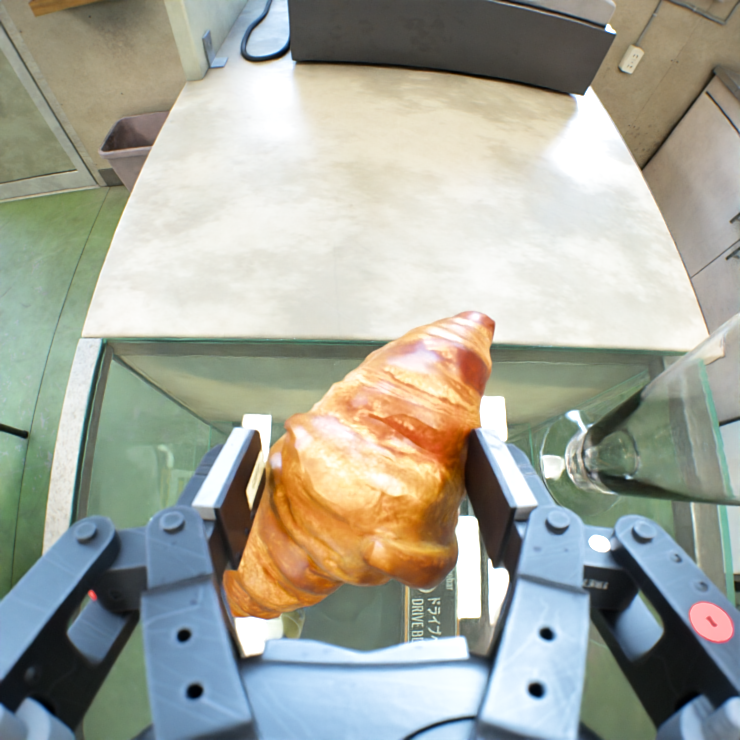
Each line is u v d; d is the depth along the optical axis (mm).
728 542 211
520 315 261
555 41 320
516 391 358
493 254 279
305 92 343
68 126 1107
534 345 255
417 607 580
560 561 62
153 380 322
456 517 122
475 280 269
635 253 296
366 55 355
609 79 995
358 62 373
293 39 333
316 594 116
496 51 342
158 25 836
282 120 323
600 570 65
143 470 1033
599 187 323
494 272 273
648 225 312
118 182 1410
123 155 1040
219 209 278
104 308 242
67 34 789
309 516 102
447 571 107
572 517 73
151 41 880
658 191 1230
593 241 295
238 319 245
